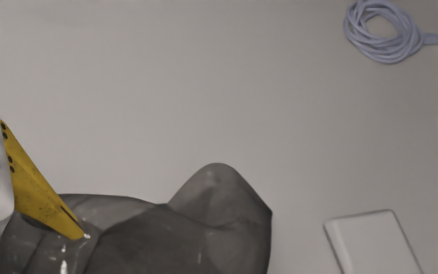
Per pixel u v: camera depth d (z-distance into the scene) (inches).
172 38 39.11
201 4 40.59
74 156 34.73
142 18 39.58
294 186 35.23
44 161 34.40
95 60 37.78
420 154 37.04
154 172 34.77
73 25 38.79
